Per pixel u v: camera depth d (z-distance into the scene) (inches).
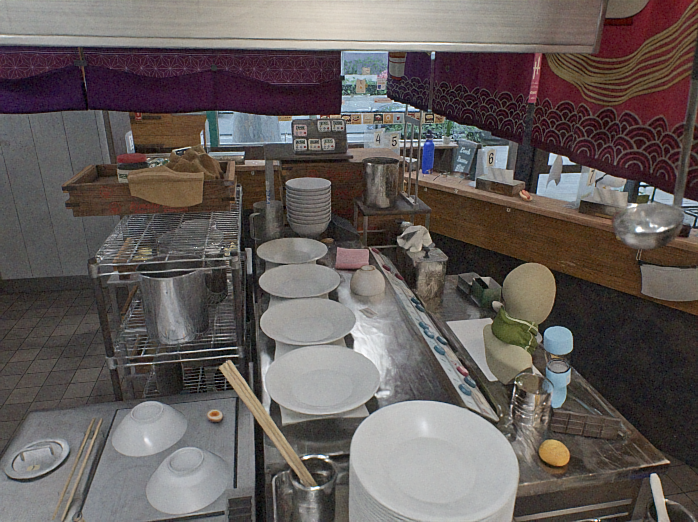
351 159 98.85
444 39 30.90
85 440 56.16
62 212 156.28
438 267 81.29
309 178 90.86
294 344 54.42
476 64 59.95
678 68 31.27
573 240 102.57
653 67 33.64
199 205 77.84
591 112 39.87
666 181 33.26
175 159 82.69
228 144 209.10
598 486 50.08
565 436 53.79
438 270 81.50
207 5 27.89
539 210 105.86
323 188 85.27
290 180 89.05
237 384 36.42
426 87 77.19
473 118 62.19
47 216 155.90
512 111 52.19
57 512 48.79
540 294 57.86
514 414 56.00
